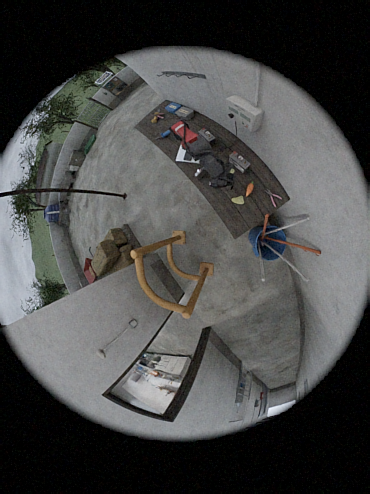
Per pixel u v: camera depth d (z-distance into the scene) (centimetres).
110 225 259.3
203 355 136.4
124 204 226.1
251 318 163.8
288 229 81.9
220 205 78.0
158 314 137.5
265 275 144.3
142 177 195.2
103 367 47.1
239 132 51.1
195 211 170.8
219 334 198.8
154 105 142.5
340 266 18.7
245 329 172.0
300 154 21.8
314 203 31.5
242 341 179.0
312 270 56.8
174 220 187.6
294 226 67.6
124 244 222.4
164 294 169.0
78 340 49.7
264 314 151.9
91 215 296.6
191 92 36.0
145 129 85.2
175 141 78.2
